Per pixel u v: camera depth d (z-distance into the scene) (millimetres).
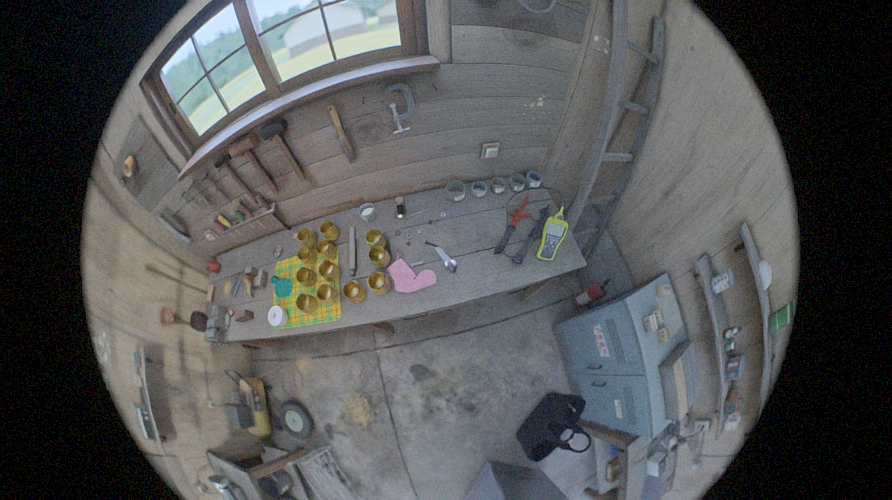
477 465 1100
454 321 1624
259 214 831
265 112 439
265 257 997
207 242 862
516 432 1192
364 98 592
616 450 784
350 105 600
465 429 1251
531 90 666
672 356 552
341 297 892
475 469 1083
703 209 480
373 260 870
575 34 409
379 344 1559
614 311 827
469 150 924
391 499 938
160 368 401
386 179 969
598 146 749
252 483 398
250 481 398
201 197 580
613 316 836
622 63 403
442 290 895
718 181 348
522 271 916
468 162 991
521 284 891
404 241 1002
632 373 675
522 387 1370
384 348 1545
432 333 1589
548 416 1045
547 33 428
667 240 757
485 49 501
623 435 660
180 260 866
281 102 452
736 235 294
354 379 1434
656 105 541
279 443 1095
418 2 336
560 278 1731
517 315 1619
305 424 1161
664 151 624
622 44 335
